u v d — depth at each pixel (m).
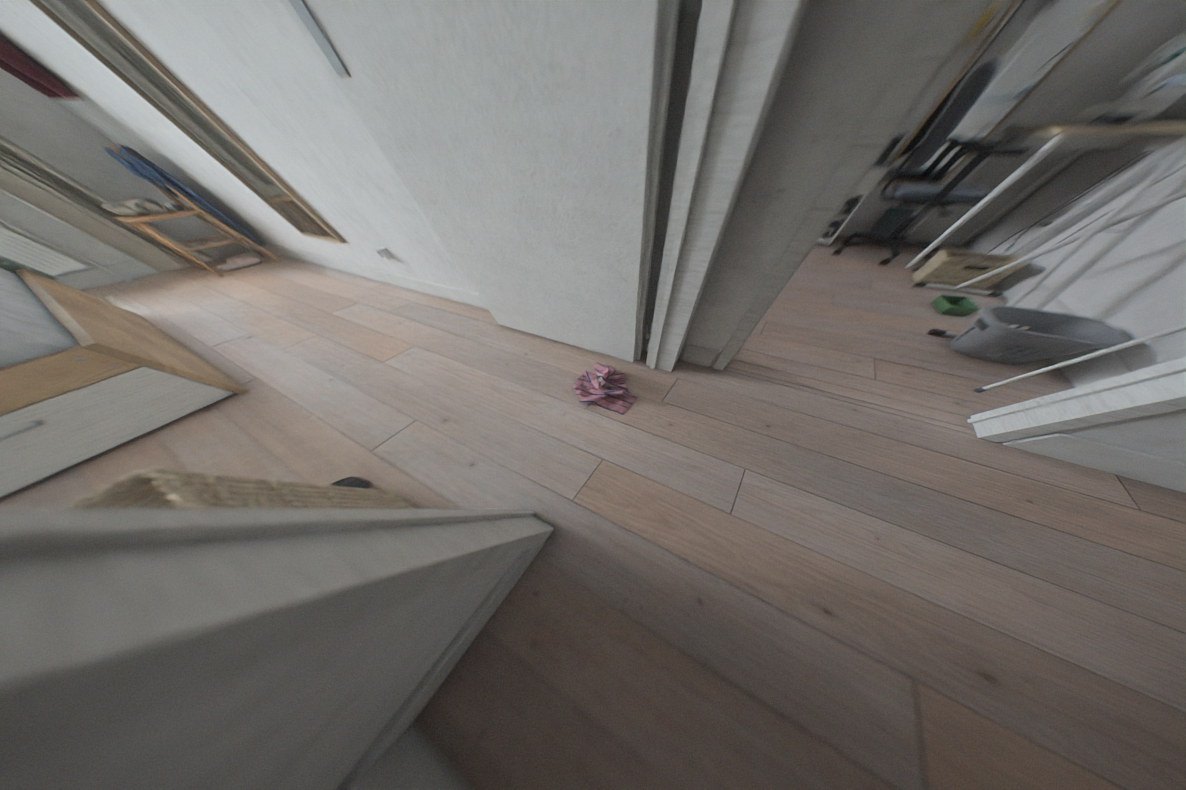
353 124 0.780
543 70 0.404
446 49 0.433
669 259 0.612
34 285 1.069
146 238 1.833
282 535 0.176
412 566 0.212
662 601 0.539
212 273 2.004
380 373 1.089
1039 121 1.391
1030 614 0.507
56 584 0.097
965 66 1.340
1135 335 0.856
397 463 0.786
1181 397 0.499
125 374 0.798
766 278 0.650
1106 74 1.225
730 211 0.503
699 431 0.833
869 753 0.402
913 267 1.618
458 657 0.472
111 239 1.740
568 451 0.796
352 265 1.757
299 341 1.283
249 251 2.353
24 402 0.696
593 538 0.625
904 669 0.462
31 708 0.078
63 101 1.499
